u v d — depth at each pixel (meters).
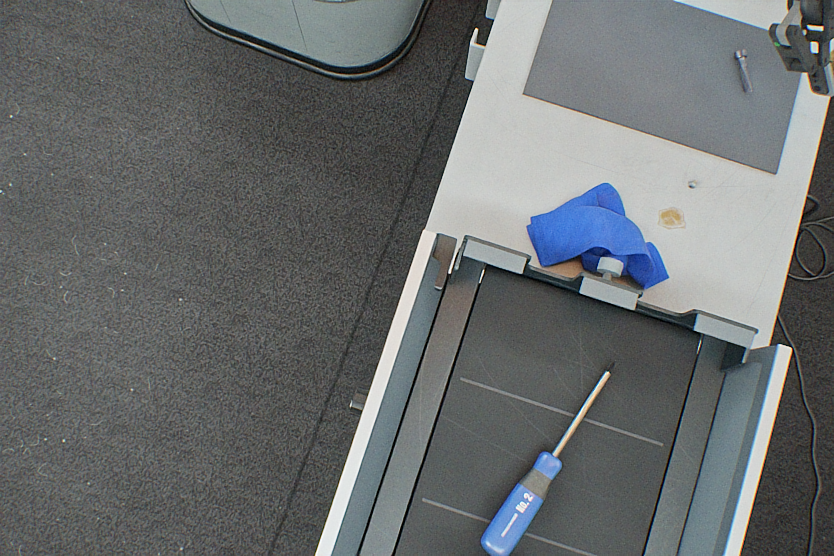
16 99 1.508
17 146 1.494
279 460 1.406
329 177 1.488
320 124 1.504
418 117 1.507
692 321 0.702
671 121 0.876
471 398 0.714
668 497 0.703
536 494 0.677
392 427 0.706
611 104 0.878
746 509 0.655
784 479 1.406
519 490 0.679
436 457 0.706
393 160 1.493
